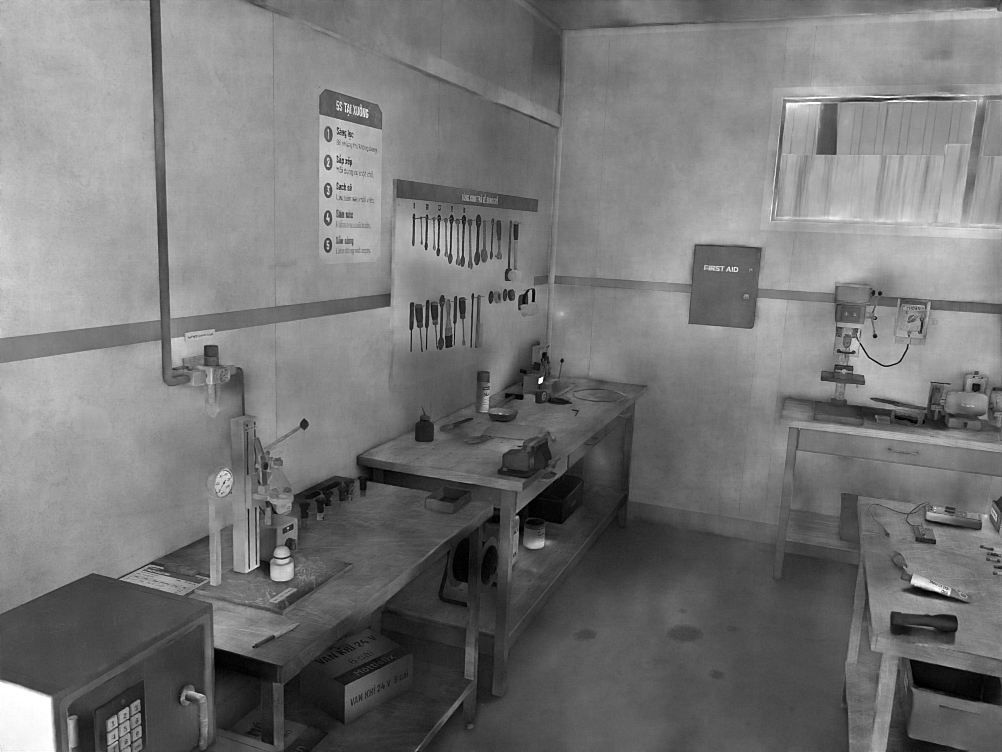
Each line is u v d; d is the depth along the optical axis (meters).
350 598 2.086
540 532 4.048
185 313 2.277
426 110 3.455
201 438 2.391
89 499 2.039
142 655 1.496
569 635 3.712
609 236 5.033
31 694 1.336
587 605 4.018
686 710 3.165
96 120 1.939
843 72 4.424
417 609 3.367
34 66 1.778
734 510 5.011
